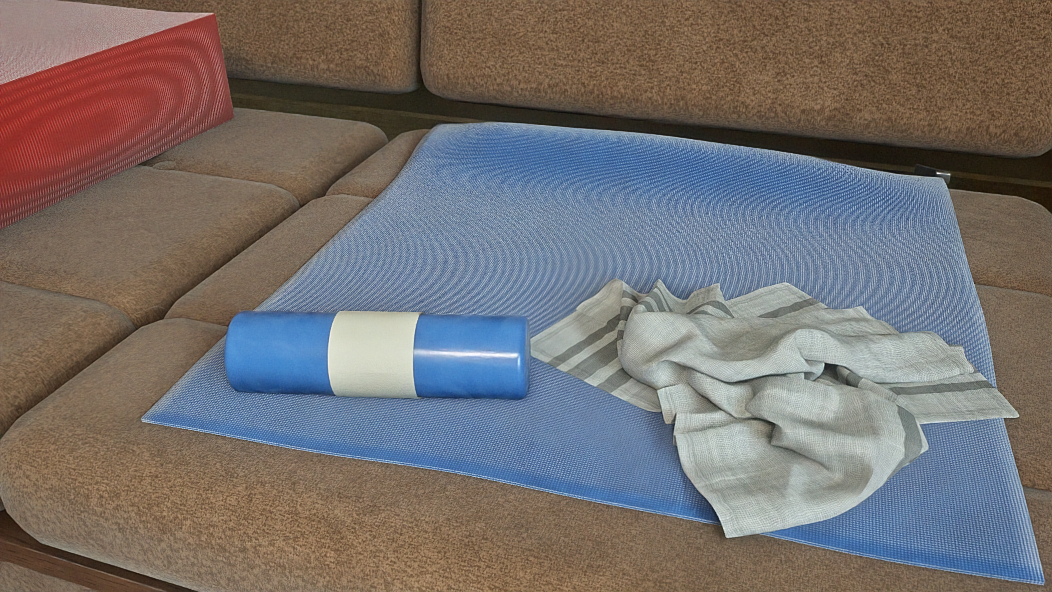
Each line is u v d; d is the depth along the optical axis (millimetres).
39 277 684
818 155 1459
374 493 471
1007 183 1078
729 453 480
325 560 456
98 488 499
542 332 594
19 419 539
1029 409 522
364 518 460
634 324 541
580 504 461
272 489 478
